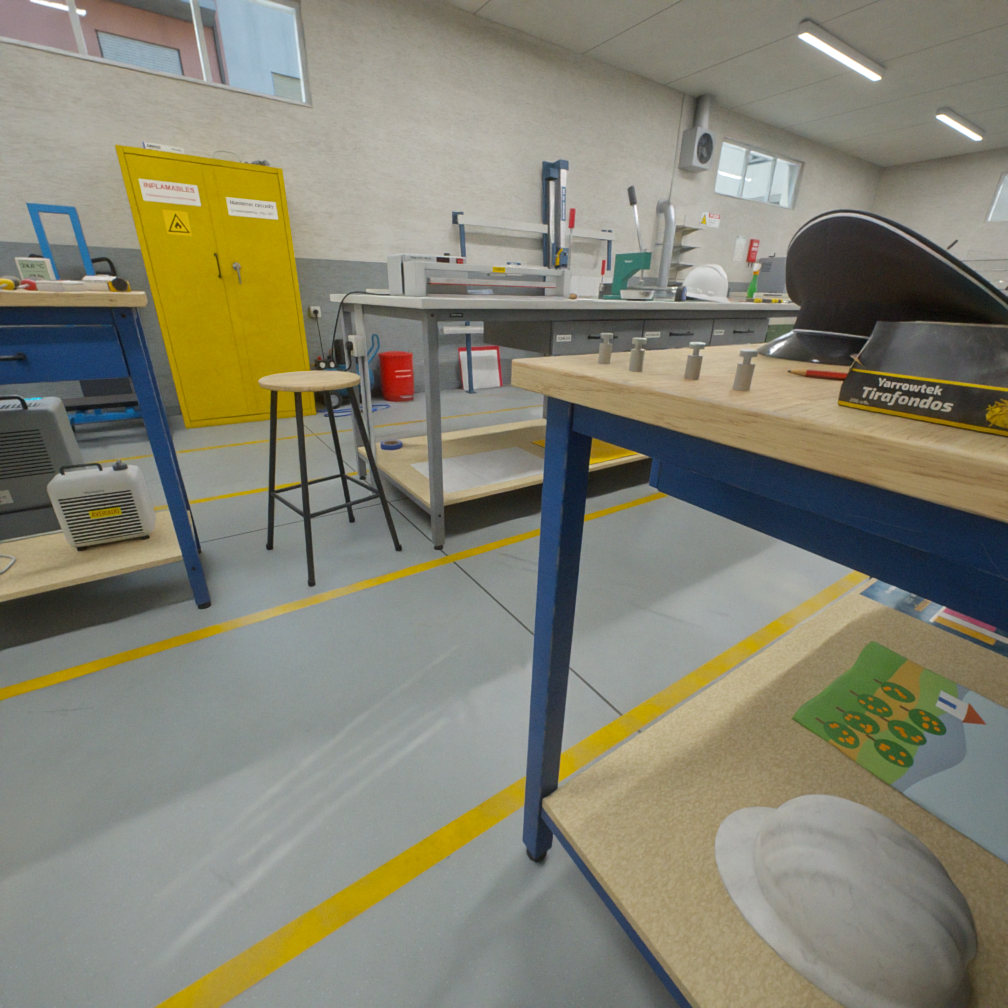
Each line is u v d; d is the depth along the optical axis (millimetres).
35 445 1570
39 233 2814
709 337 2328
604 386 425
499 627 1443
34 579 1306
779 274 6881
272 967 708
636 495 2427
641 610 1536
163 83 3093
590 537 1994
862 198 8085
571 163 4885
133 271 3323
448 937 746
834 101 5497
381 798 948
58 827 885
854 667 1055
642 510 2257
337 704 1162
